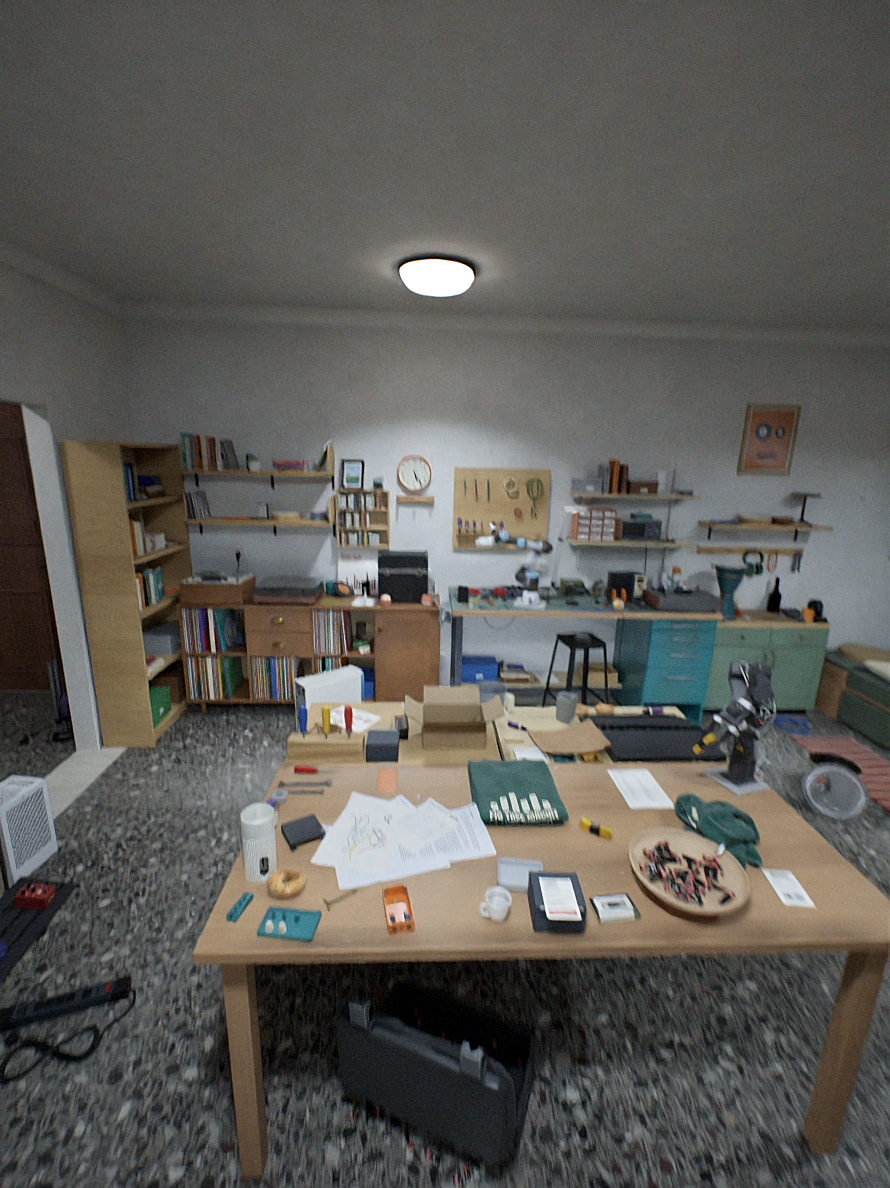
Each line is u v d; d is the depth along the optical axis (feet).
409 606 12.232
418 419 12.578
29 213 7.327
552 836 5.154
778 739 12.339
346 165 5.916
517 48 4.180
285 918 4.142
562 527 12.050
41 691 13.788
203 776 10.345
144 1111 5.060
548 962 6.678
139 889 7.630
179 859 8.213
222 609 12.455
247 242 8.128
